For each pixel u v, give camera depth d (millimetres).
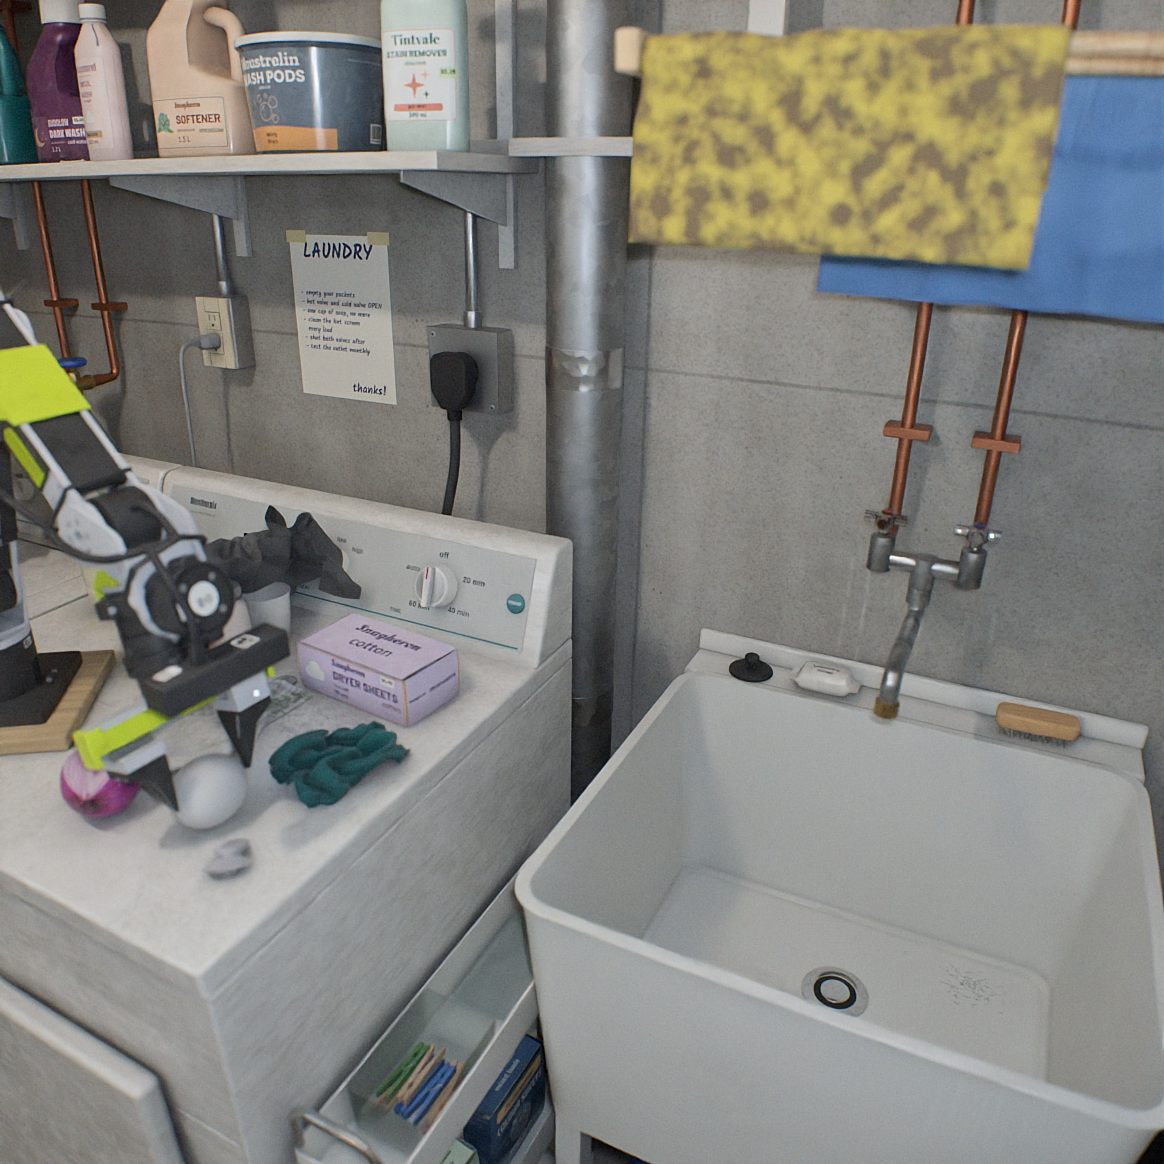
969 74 556
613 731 1446
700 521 1246
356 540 1204
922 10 916
